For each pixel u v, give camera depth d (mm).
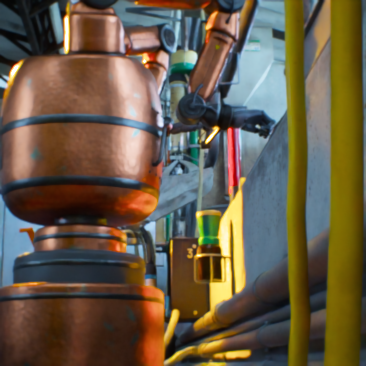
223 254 2065
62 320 1505
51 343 1496
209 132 2170
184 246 2463
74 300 1515
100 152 1613
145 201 1685
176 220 5610
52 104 1629
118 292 1549
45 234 1661
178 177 3061
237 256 1781
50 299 1518
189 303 2419
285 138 1215
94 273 1581
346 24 428
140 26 2205
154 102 1739
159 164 1733
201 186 2867
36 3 5522
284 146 1223
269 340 1059
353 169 406
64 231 1641
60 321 1505
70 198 1605
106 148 1618
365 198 789
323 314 751
